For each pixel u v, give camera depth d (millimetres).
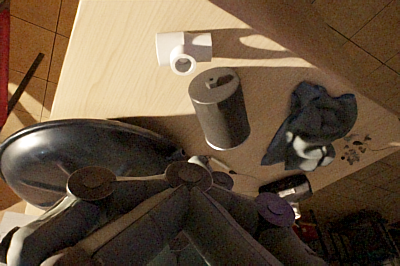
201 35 318
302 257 82
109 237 72
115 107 438
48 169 428
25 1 1006
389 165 2222
